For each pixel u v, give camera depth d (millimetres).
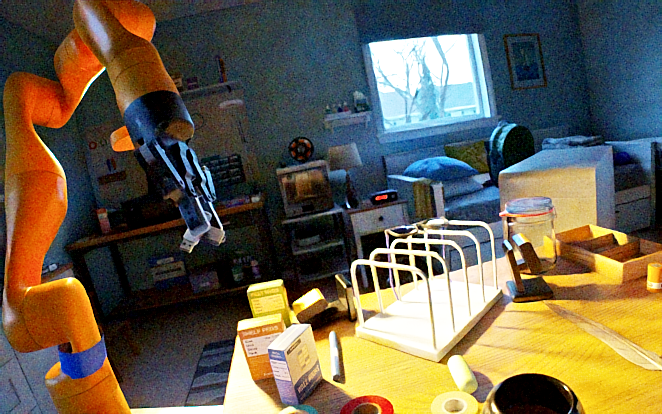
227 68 2896
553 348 497
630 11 2768
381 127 3178
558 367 454
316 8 2918
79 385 452
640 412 349
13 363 1211
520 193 1355
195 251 3117
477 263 2405
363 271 2775
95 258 2713
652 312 512
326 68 3025
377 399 457
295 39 2941
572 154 1569
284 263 3262
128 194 2916
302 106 3052
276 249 3229
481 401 432
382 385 510
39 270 496
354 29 3001
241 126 2795
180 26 2767
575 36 3335
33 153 511
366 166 3228
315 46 2977
